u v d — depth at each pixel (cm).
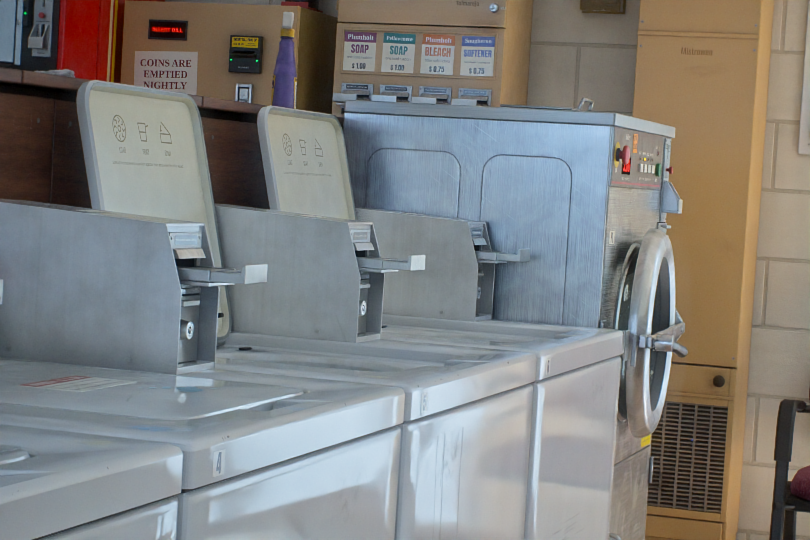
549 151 398.6
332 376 265.9
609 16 594.2
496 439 304.5
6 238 262.9
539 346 337.2
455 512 285.7
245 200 372.1
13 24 279.5
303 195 370.8
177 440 195.7
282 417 219.2
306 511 226.8
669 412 566.9
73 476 171.3
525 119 399.8
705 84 560.5
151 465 185.7
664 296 439.4
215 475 200.3
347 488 239.8
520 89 593.8
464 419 286.7
